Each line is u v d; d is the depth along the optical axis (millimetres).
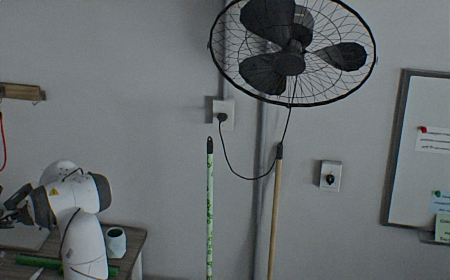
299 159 2354
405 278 2498
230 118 2286
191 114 2344
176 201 2507
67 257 1559
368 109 2236
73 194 1616
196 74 2276
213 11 2173
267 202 2449
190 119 2353
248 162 2390
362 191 2370
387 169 2319
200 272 2631
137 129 2402
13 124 2472
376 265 2493
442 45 2108
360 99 2225
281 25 1747
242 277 2611
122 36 2258
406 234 2418
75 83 2361
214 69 2259
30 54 2339
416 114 2199
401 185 2317
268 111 2294
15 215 2097
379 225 2419
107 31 2259
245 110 2306
